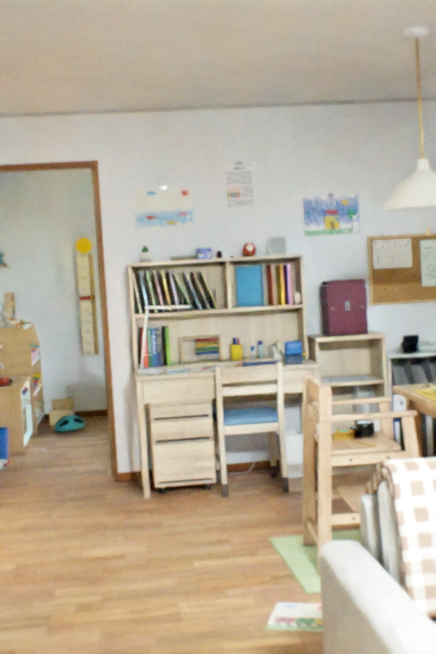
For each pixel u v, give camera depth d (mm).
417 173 4270
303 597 3771
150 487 5848
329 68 5024
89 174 8780
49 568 4338
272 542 4524
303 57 4718
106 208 5952
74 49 4275
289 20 3984
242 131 6020
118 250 5975
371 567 2391
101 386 8907
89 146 5917
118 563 4353
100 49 4303
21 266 8759
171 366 5834
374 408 6016
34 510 5438
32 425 7904
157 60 4595
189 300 6021
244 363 5631
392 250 6161
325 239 6122
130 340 6017
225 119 6003
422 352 5960
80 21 3810
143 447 5543
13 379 7428
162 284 5996
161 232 5999
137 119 5941
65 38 4068
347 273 6151
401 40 4471
